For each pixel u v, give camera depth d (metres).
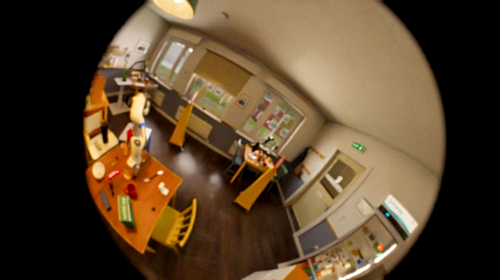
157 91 1.903
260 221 1.724
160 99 2.013
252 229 1.460
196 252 0.629
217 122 2.626
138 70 1.252
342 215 1.214
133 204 0.257
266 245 1.257
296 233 1.697
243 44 1.661
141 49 0.830
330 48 0.698
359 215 0.963
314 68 1.249
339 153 2.103
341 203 1.377
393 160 0.843
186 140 2.322
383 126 0.929
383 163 1.012
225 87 2.305
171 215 0.602
